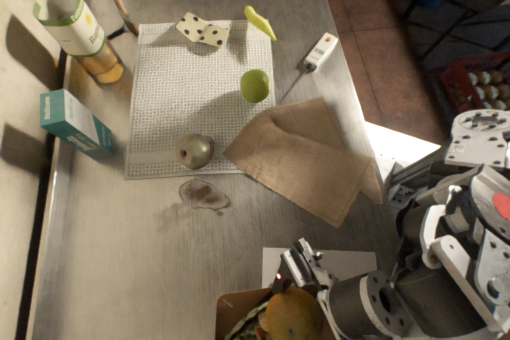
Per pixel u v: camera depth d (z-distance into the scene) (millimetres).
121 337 425
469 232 193
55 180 478
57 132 419
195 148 459
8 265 407
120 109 572
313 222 483
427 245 191
